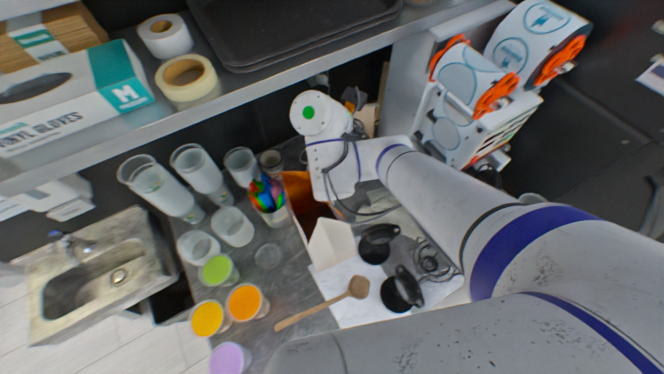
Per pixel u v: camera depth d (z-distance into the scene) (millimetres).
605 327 113
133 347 1552
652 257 151
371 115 985
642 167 670
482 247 225
